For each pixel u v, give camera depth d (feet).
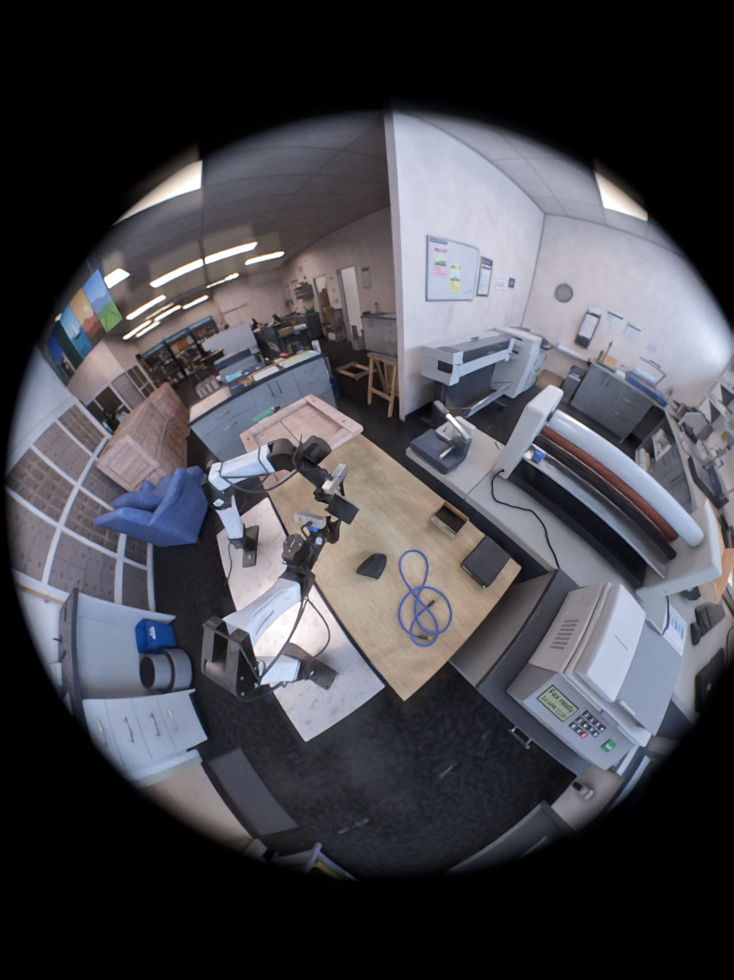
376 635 1.765
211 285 11.860
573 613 1.211
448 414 2.423
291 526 2.535
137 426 4.684
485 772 1.928
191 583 4.646
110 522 2.839
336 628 1.897
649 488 1.125
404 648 1.678
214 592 4.522
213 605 4.305
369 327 11.899
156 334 15.019
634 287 2.973
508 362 7.721
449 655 1.602
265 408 6.226
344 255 9.822
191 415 4.838
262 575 2.257
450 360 4.777
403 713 2.953
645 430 6.244
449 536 2.312
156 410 6.931
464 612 1.822
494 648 1.594
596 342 6.250
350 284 12.852
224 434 5.698
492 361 6.055
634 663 0.619
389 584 2.054
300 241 9.189
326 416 2.495
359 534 2.414
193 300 13.820
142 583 4.090
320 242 9.930
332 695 1.500
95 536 2.902
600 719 0.572
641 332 4.025
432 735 2.621
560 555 1.840
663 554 1.153
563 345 7.816
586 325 6.043
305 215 5.164
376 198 4.482
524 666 1.225
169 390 9.667
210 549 5.319
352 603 1.959
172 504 4.413
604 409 6.866
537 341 6.445
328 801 1.668
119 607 2.374
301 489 2.886
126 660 2.051
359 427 2.211
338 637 1.843
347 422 2.290
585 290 4.965
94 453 3.615
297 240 8.763
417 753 2.407
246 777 1.749
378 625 1.820
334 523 1.842
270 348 12.732
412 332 5.341
